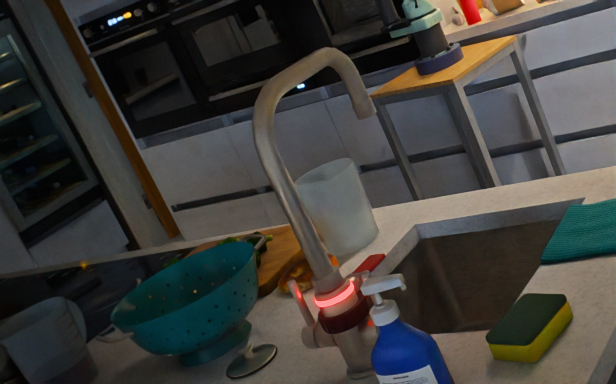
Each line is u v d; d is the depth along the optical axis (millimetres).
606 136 3237
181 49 3999
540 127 3208
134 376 1445
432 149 3616
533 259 1506
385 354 991
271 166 1076
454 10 3384
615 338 1022
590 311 1080
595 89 3174
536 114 3191
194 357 1390
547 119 3315
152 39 4053
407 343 983
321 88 3764
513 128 3399
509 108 3368
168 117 4233
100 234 5518
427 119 3561
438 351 1001
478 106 3426
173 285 1511
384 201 3855
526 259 1513
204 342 1343
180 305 1506
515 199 1510
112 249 5570
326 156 3891
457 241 1565
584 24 3084
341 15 3685
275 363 1286
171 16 3938
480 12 3471
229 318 1348
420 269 1585
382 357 993
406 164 3208
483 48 3116
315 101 3844
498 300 1579
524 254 1510
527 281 1532
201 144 4213
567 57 3168
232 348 1394
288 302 1480
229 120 4101
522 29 3252
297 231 1102
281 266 1587
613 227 1243
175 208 4538
